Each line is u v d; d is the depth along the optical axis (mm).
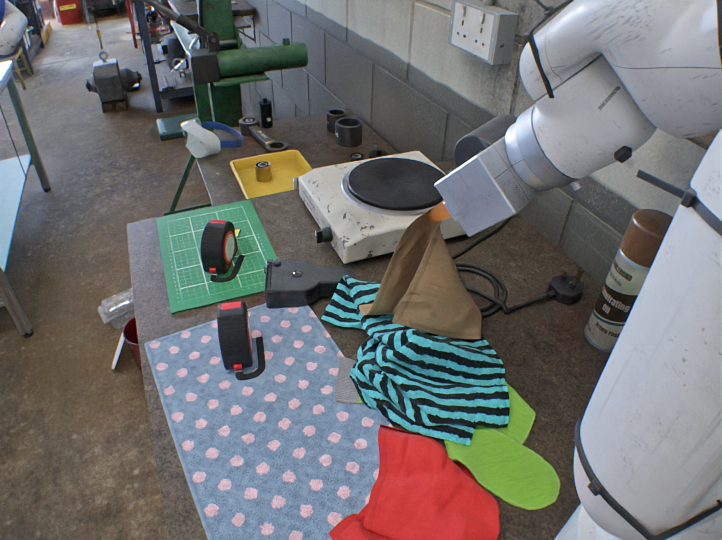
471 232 464
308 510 494
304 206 949
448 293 626
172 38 3751
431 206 834
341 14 1485
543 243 874
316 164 1299
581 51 320
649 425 207
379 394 591
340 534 469
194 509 493
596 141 370
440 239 587
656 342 198
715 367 171
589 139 373
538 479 524
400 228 795
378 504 485
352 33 1447
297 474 525
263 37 2430
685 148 593
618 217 728
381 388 584
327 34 1635
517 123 427
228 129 1432
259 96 2825
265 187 1194
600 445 244
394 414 574
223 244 755
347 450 550
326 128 1481
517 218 935
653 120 312
